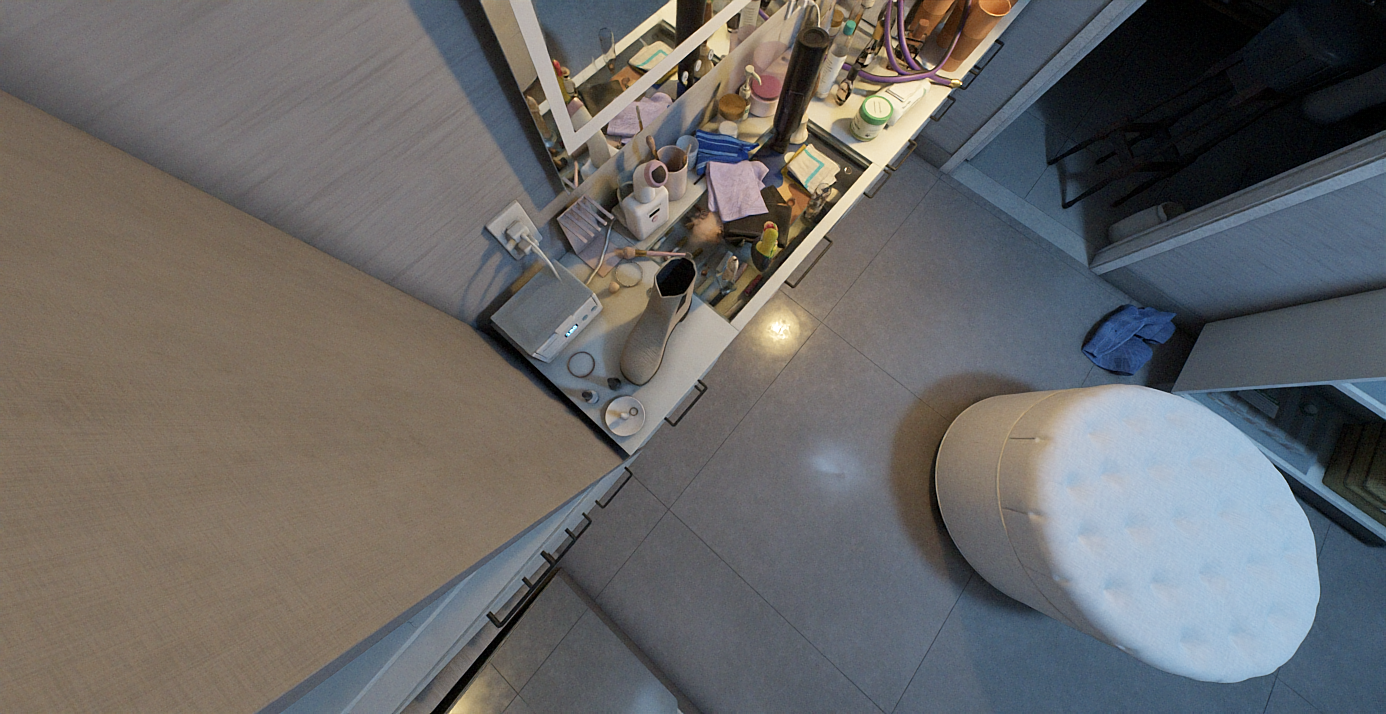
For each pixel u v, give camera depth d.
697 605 1.331
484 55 0.424
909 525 1.420
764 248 0.774
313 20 0.304
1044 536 1.004
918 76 0.921
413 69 0.380
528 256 0.740
